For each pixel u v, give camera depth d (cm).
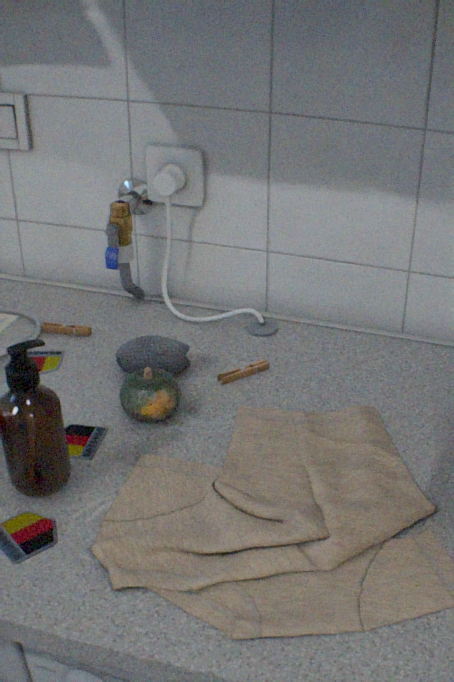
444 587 74.2
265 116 102.7
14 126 110.5
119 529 78.8
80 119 108.9
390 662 67.0
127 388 92.6
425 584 74.5
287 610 71.2
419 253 107.8
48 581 72.8
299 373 105.0
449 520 82.4
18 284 123.5
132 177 111.9
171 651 66.9
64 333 110.8
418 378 105.3
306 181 106.2
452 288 109.4
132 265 119.6
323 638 68.9
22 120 109.9
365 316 114.9
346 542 75.3
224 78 101.2
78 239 119.4
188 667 65.6
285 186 107.3
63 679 78.1
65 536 77.9
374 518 78.8
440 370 107.2
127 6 98.9
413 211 104.9
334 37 95.3
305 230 110.0
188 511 81.6
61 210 117.4
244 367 103.8
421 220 105.3
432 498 85.3
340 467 88.0
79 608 70.3
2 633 69.9
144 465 87.5
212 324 115.0
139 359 99.3
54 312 116.3
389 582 74.5
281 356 108.4
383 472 87.6
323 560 74.9
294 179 106.5
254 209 110.1
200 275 117.7
